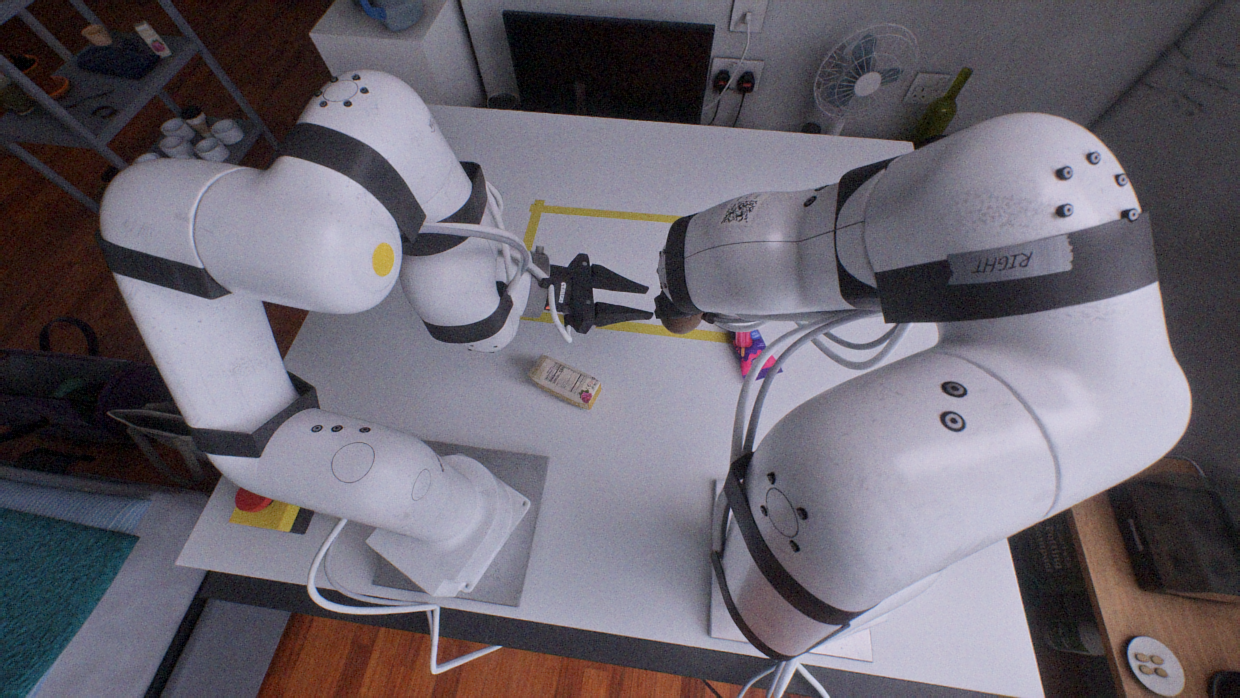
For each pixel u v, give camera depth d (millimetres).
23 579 813
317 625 1323
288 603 578
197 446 357
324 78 2540
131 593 906
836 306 287
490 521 534
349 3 1271
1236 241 973
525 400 699
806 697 1234
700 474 644
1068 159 166
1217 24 1059
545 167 935
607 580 584
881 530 160
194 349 319
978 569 585
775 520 194
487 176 925
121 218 260
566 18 1183
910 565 164
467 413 690
